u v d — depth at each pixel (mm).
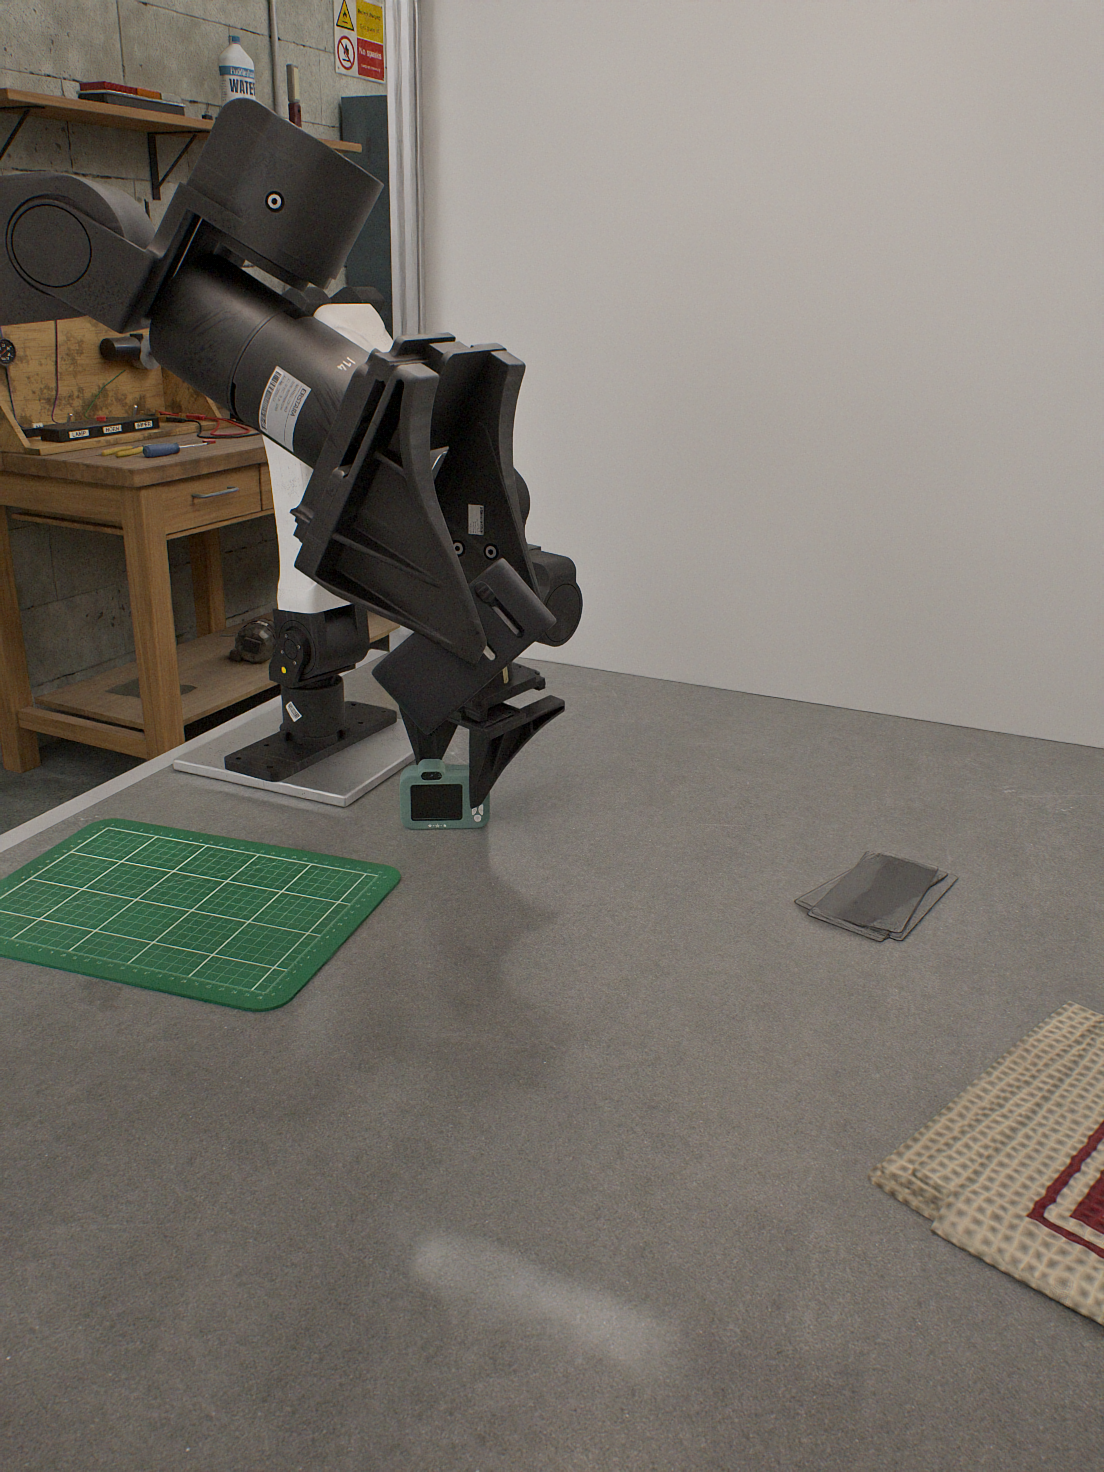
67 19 3120
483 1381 547
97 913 922
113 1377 545
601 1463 510
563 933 914
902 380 1257
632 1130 707
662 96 1263
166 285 552
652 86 1264
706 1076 756
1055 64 1115
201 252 531
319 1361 555
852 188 1218
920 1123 718
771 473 1344
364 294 1054
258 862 1005
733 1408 536
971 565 1289
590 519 1451
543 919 933
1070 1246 615
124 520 2818
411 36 1326
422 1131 703
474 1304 587
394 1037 787
